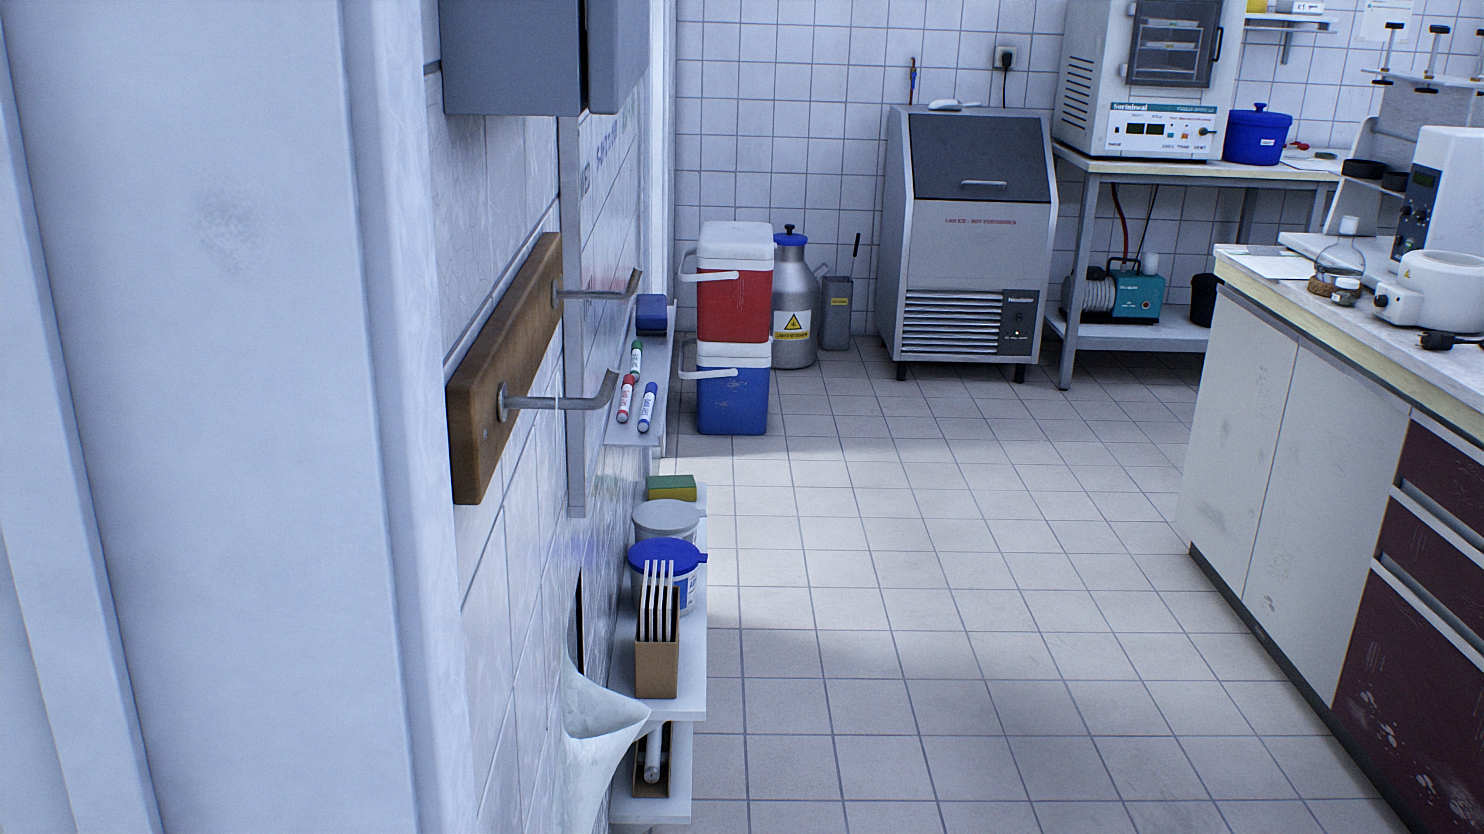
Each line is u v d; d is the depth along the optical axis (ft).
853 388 14.522
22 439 1.462
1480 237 7.730
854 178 15.756
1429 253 7.413
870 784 7.435
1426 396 6.675
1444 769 6.501
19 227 1.359
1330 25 15.111
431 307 1.629
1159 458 12.698
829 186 15.788
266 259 1.421
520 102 1.895
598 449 4.277
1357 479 7.494
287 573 1.590
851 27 15.004
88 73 1.330
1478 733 6.217
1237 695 8.475
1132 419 13.805
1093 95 13.526
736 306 12.352
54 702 1.617
